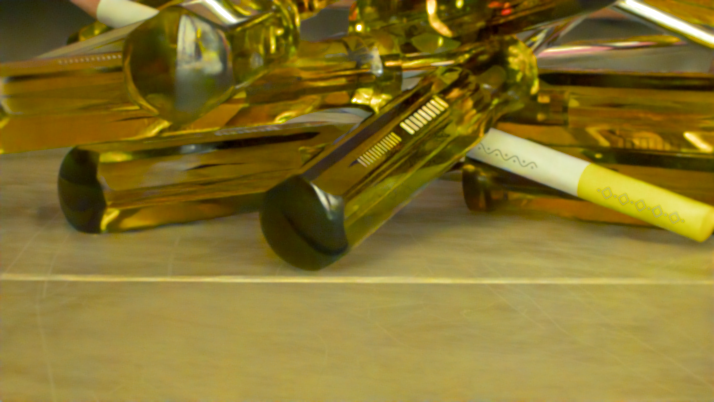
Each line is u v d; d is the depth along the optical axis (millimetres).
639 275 336
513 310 296
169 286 306
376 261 341
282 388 235
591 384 244
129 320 276
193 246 350
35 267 319
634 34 698
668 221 372
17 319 273
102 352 253
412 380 243
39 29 658
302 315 285
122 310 284
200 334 268
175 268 324
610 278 331
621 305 304
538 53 406
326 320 282
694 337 279
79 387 231
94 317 277
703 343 274
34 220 377
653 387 243
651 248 370
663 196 373
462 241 370
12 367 241
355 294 306
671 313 298
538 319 289
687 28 415
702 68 705
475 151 393
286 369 247
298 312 288
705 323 290
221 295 300
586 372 251
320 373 245
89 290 299
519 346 268
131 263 328
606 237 383
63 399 224
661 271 341
